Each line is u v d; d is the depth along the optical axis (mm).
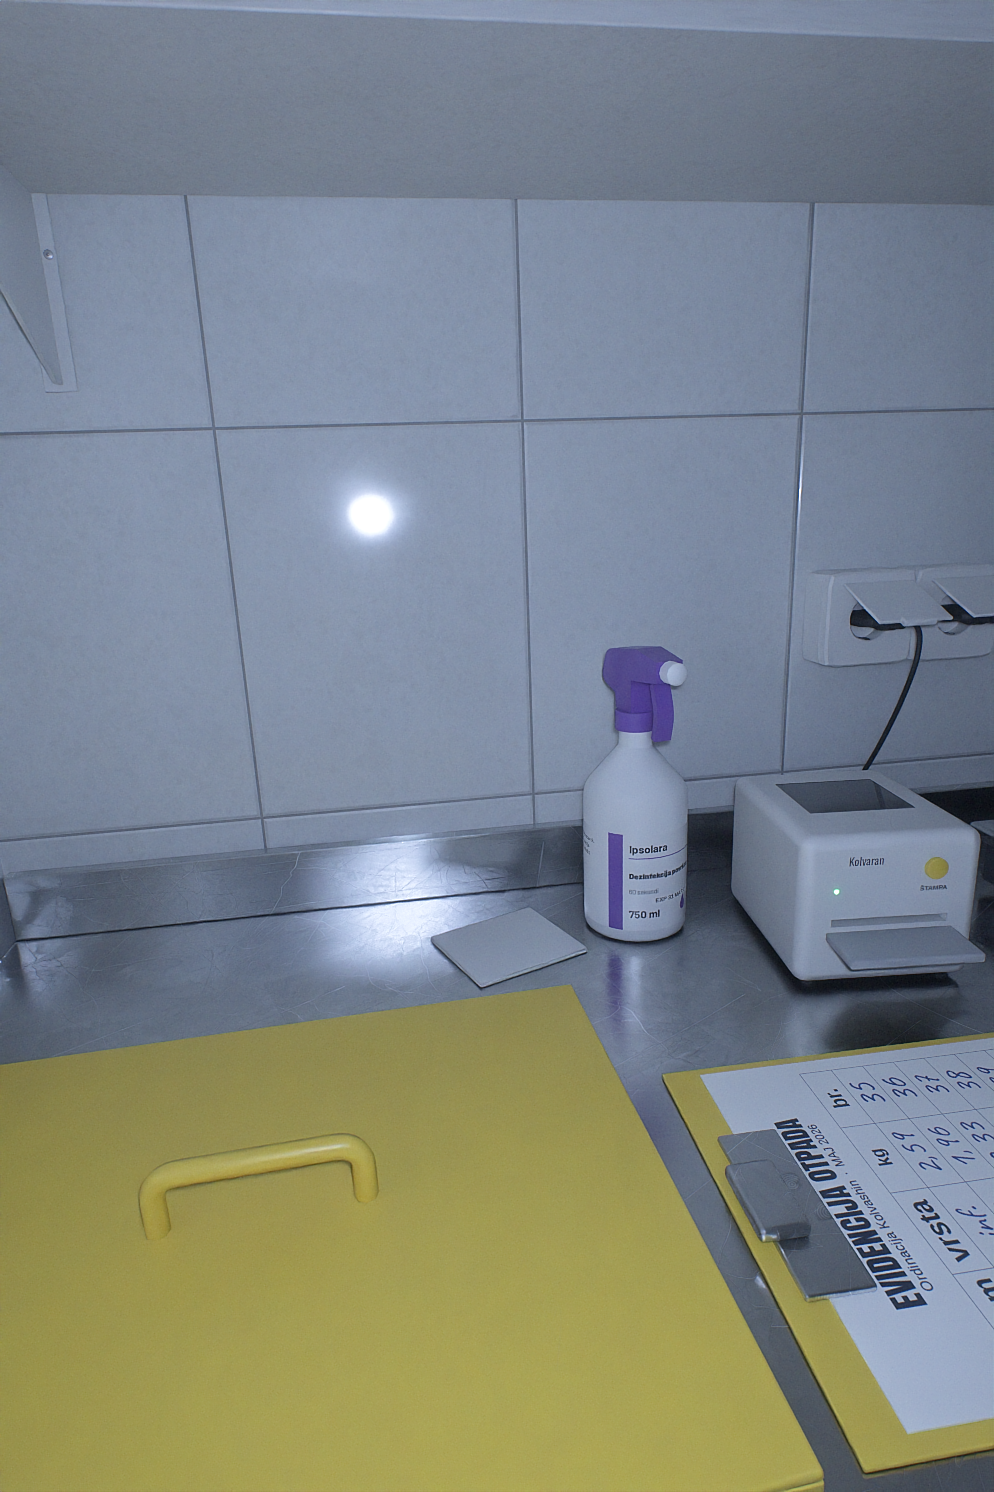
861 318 715
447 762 762
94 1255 389
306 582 702
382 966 660
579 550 730
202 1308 360
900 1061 516
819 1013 576
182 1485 293
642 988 615
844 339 718
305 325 651
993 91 508
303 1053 531
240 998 624
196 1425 313
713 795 812
